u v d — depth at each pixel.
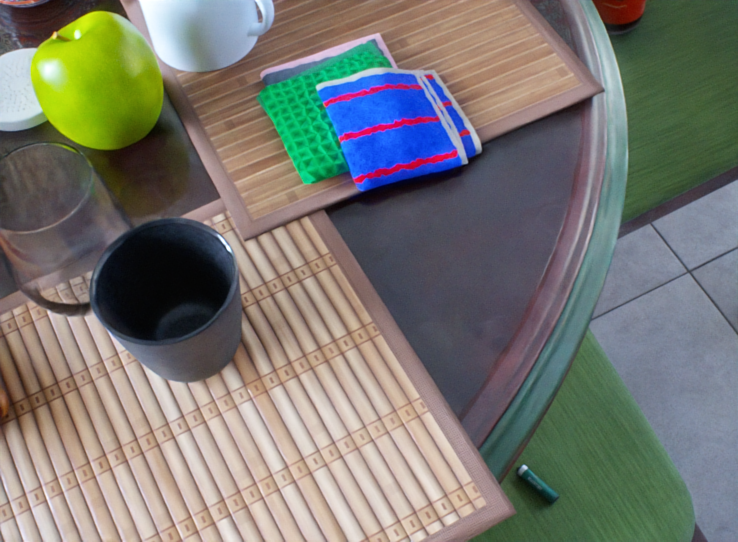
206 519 0.566
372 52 0.740
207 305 0.633
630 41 1.145
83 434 0.599
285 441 0.590
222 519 0.566
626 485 0.866
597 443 0.888
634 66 1.124
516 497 0.860
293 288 0.647
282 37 0.772
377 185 0.680
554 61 0.744
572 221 0.677
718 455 1.355
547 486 0.855
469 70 0.743
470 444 0.584
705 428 1.377
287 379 0.612
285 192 0.686
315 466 0.581
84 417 0.605
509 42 0.757
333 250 0.662
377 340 0.624
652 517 0.851
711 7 1.173
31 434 0.600
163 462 0.586
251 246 0.667
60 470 0.587
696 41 1.141
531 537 0.841
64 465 0.588
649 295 1.497
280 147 0.711
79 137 0.684
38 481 0.583
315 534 0.559
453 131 0.701
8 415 0.608
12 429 0.603
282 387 0.609
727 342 1.448
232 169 0.701
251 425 0.597
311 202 0.680
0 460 0.592
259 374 0.615
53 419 0.605
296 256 0.661
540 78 0.735
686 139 1.072
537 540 0.839
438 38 0.763
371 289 0.644
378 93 0.692
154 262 0.601
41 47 0.666
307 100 0.703
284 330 0.631
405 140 0.683
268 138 0.717
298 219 0.677
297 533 0.559
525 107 0.721
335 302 0.640
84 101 0.655
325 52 0.753
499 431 0.607
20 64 0.761
